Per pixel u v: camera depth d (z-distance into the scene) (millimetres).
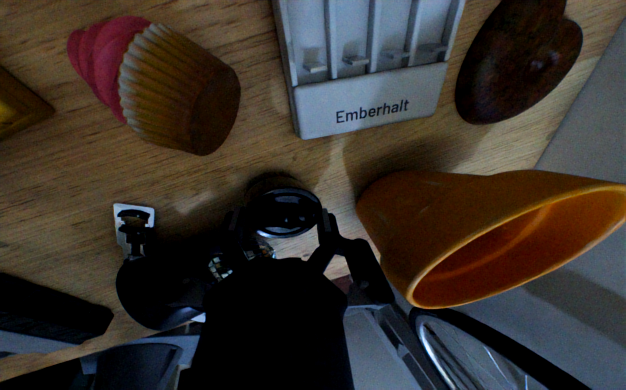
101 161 147
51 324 208
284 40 109
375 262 136
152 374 601
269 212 156
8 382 756
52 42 105
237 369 73
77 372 727
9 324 194
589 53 165
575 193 91
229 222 166
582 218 138
